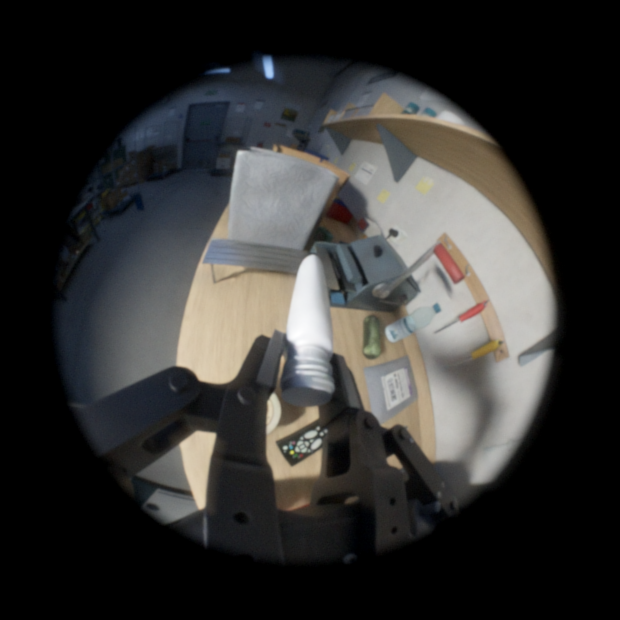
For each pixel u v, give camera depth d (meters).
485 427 0.131
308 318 0.070
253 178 0.255
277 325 0.359
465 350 0.287
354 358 0.394
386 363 0.411
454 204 0.276
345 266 0.397
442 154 0.172
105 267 0.711
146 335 0.807
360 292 0.390
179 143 1.480
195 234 1.461
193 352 0.255
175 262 1.200
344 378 0.063
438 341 0.389
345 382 0.060
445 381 0.334
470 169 0.116
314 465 0.222
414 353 0.458
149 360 0.745
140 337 0.771
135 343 0.726
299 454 0.214
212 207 1.824
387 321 0.528
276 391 0.285
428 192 0.363
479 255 0.236
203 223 1.594
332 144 1.055
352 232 0.809
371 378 0.362
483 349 0.201
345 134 0.671
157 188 1.634
